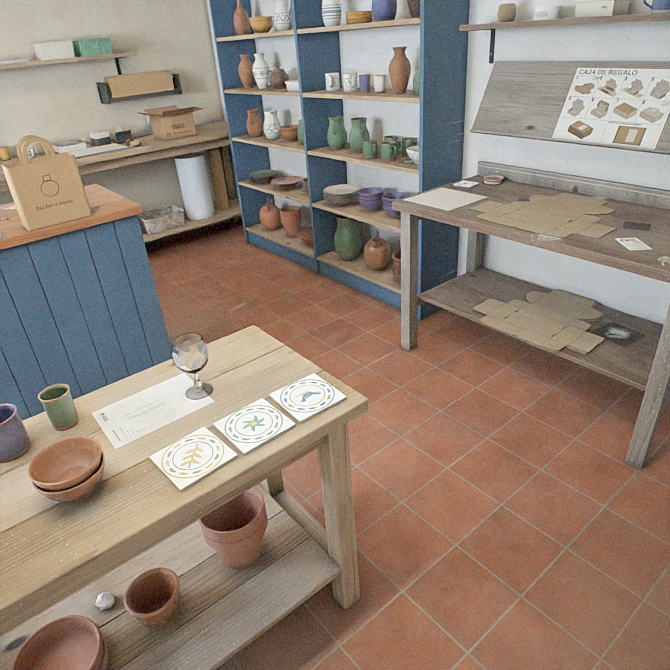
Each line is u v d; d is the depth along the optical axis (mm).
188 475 1004
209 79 4394
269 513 1631
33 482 936
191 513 971
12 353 2089
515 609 1508
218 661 1242
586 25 2079
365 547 1731
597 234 1872
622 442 2071
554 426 2183
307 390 1221
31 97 3637
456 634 1457
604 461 1990
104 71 3872
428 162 2632
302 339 2953
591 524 1745
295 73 3614
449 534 1753
